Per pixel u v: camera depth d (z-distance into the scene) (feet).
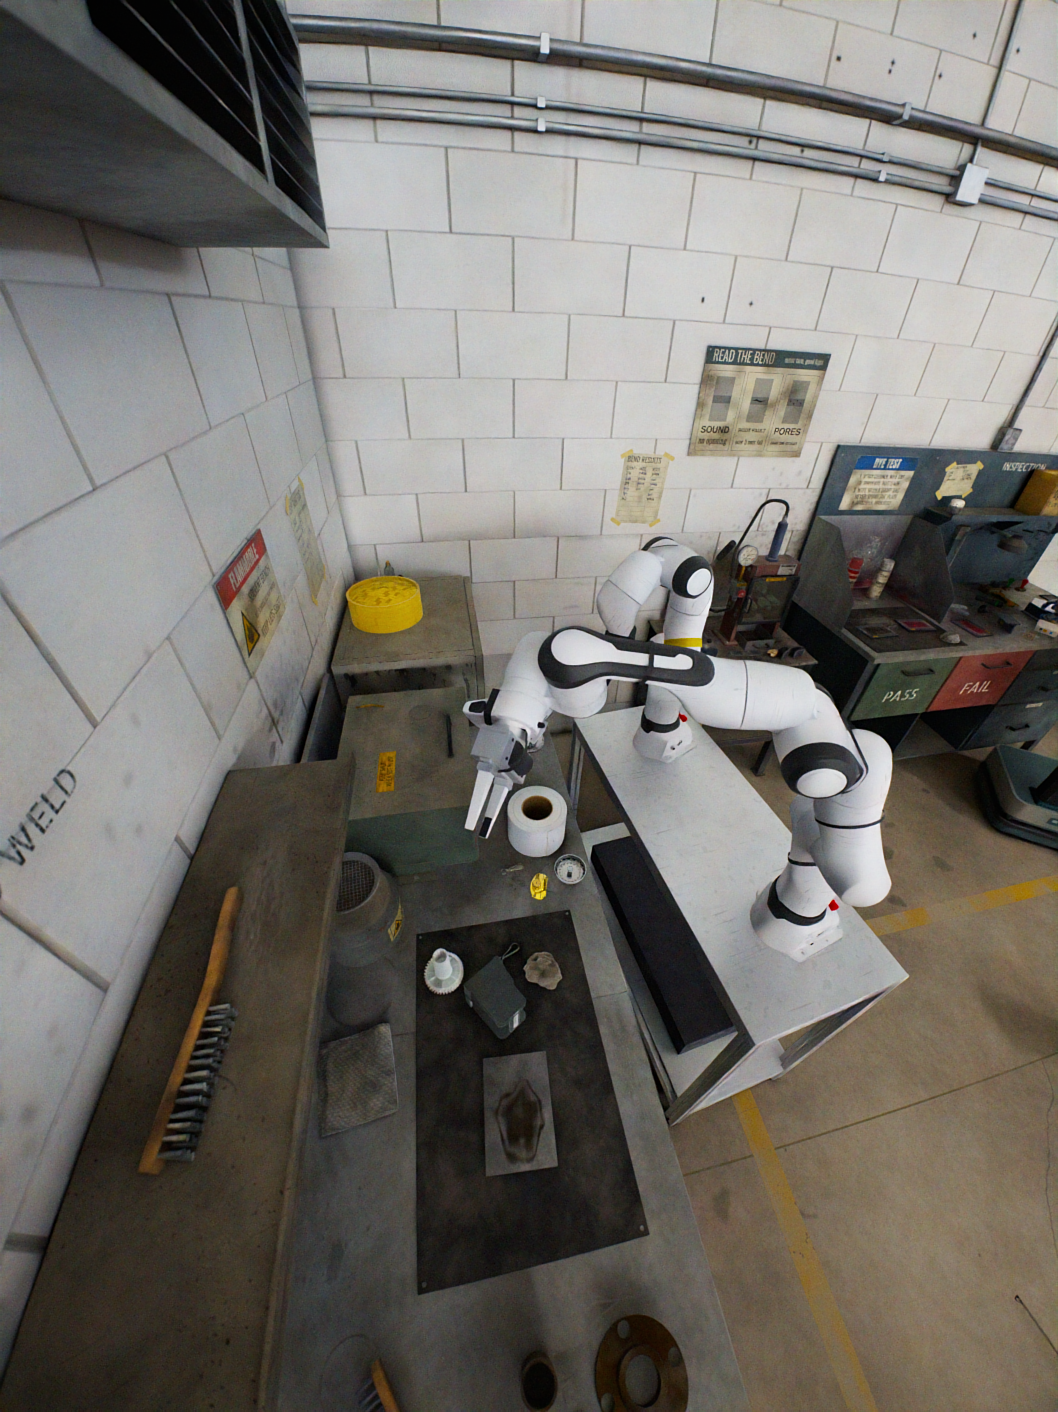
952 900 7.029
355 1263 2.242
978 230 5.544
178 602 2.345
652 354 5.889
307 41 3.832
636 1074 2.909
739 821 4.636
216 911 2.047
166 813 2.099
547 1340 2.063
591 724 5.695
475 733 5.300
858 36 4.308
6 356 1.421
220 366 3.003
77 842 1.584
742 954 3.641
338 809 2.499
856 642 7.097
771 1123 4.965
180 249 2.554
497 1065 2.894
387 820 3.487
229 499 3.019
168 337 2.399
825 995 3.412
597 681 2.364
